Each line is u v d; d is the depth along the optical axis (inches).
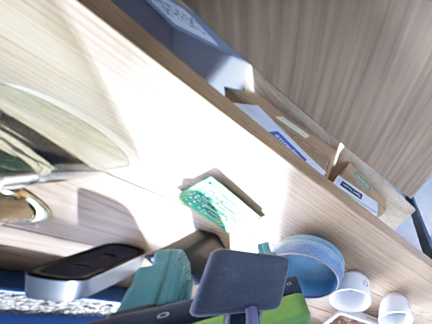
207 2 10.22
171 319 4.28
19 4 6.64
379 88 11.69
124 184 9.55
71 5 6.50
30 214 10.42
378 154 14.13
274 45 10.76
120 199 10.05
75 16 6.60
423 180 15.63
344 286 11.99
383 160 14.44
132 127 8.07
